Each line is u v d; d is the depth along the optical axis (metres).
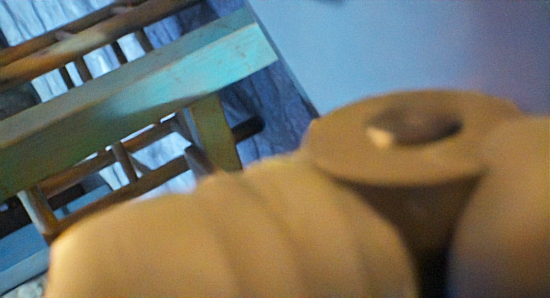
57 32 1.409
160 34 1.675
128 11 1.207
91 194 4.806
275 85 1.184
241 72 0.996
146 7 1.209
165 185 2.744
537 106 0.244
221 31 0.981
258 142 1.417
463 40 0.261
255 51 0.994
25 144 0.879
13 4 4.429
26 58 1.149
